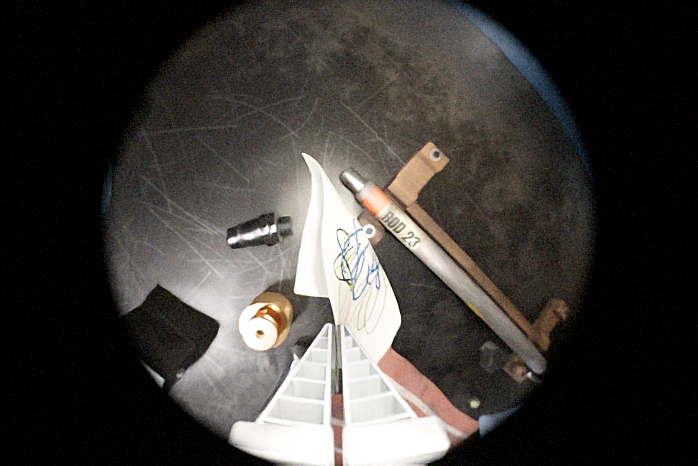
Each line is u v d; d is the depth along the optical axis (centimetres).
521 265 25.9
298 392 7.6
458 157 24.5
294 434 5.1
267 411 6.0
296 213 22.2
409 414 6.0
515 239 25.7
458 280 21.0
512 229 25.6
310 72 22.2
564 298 27.2
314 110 22.3
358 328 20.0
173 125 20.4
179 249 20.6
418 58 23.8
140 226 20.0
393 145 23.5
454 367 24.8
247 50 21.3
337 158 22.7
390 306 21.7
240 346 21.5
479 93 24.9
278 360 22.0
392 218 20.0
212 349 21.1
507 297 25.6
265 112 21.7
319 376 8.5
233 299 21.4
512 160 25.6
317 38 22.2
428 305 24.2
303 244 22.1
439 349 24.5
